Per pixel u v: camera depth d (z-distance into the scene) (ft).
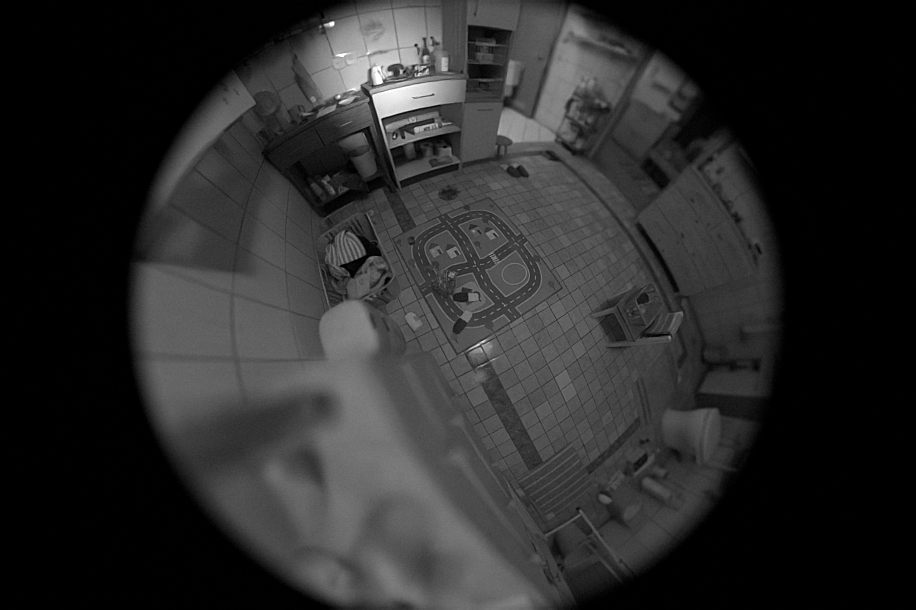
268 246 1.594
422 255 3.745
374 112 2.166
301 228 2.584
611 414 2.923
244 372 0.839
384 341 2.122
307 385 0.582
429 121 3.039
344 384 0.593
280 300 1.618
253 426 0.216
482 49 1.485
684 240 2.687
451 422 1.446
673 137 3.221
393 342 2.489
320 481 0.467
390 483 0.495
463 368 3.231
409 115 3.029
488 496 0.962
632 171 5.332
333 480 0.476
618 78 1.852
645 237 4.191
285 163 1.898
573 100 3.470
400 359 1.299
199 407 0.379
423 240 3.836
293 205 2.418
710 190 1.433
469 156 4.124
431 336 3.364
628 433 2.758
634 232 4.200
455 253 3.761
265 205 1.600
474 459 1.356
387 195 4.228
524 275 3.665
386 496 0.475
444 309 3.473
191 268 0.540
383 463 0.478
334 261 2.540
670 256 3.319
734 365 1.928
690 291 2.971
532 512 2.358
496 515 0.798
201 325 0.576
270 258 1.599
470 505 0.629
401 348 2.908
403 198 4.185
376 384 0.617
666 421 2.586
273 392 0.560
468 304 3.501
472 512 0.585
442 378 2.419
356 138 3.013
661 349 3.263
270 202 1.723
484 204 4.122
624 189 4.796
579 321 3.456
